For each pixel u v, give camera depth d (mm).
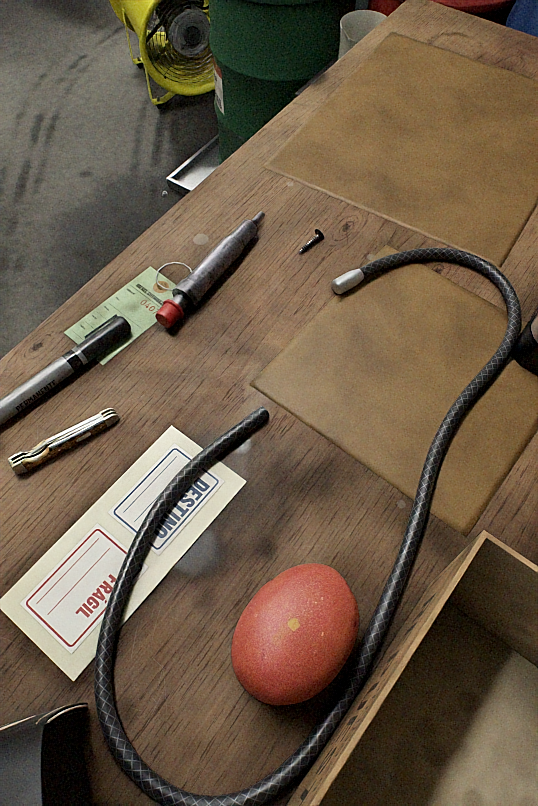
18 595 396
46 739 294
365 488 437
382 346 501
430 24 752
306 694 330
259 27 1425
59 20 2370
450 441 456
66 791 302
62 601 394
